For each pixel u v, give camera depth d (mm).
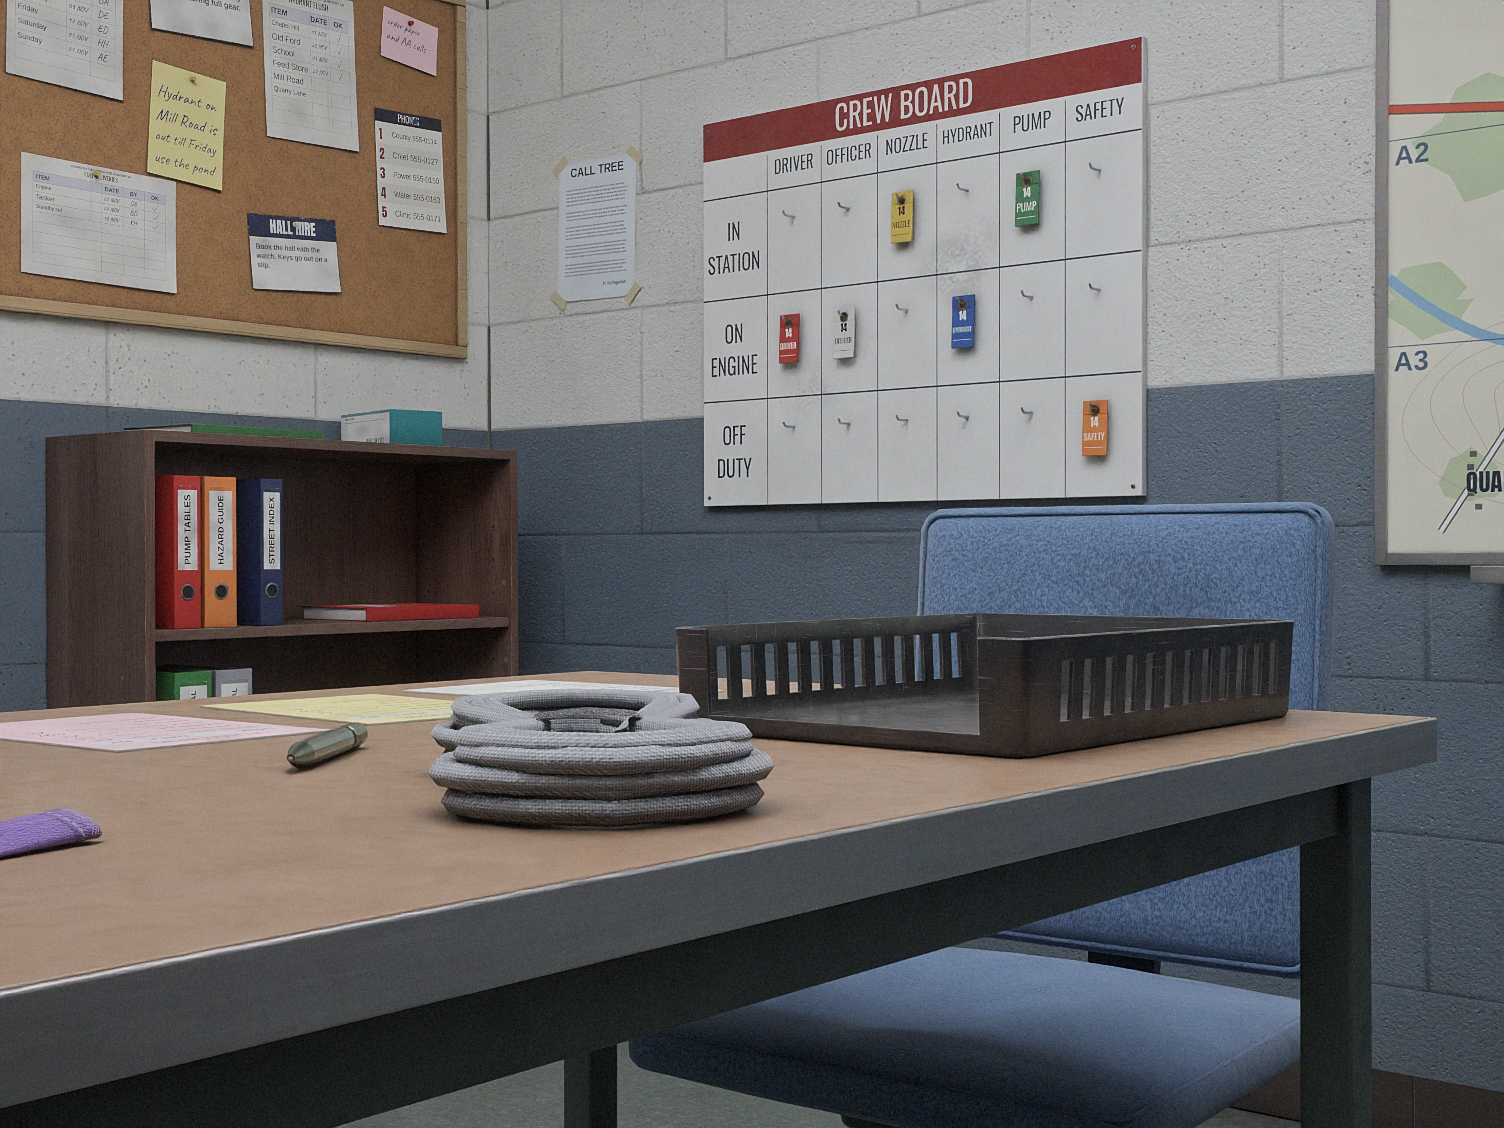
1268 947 1677
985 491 3106
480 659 3617
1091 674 1043
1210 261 2864
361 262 3647
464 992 589
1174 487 2905
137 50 3272
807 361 3347
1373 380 2701
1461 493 2605
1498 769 2592
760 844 708
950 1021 1541
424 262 3768
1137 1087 1364
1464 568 2620
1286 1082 2790
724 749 767
